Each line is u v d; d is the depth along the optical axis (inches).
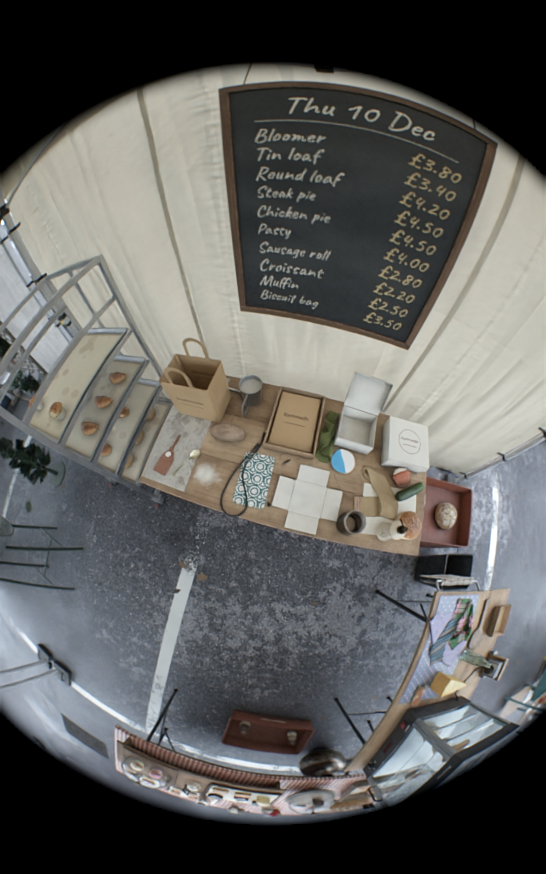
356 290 22.62
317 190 12.86
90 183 10.55
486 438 40.20
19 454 45.26
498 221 7.63
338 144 7.53
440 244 13.31
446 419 39.64
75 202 12.74
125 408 47.75
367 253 17.87
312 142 7.88
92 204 14.19
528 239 6.57
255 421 39.47
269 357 41.19
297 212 15.66
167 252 24.36
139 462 53.05
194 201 16.87
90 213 15.62
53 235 17.21
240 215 16.91
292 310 28.19
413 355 30.55
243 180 12.85
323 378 43.08
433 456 55.86
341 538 32.17
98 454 35.18
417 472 35.21
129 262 25.37
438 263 15.32
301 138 7.63
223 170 12.79
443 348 26.60
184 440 38.22
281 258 21.38
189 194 15.87
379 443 37.85
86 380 31.29
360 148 7.33
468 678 18.12
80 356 33.83
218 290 30.28
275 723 33.09
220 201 16.84
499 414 32.20
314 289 24.29
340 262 19.95
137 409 48.83
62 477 64.45
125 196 14.54
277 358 40.68
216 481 35.62
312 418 38.02
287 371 43.30
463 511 48.43
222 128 6.67
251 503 34.26
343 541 31.99
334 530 32.66
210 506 34.14
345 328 28.09
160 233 21.25
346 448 37.42
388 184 9.99
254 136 7.81
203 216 18.94
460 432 42.11
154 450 37.55
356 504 33.93
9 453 41.32
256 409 40.35
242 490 35.01
